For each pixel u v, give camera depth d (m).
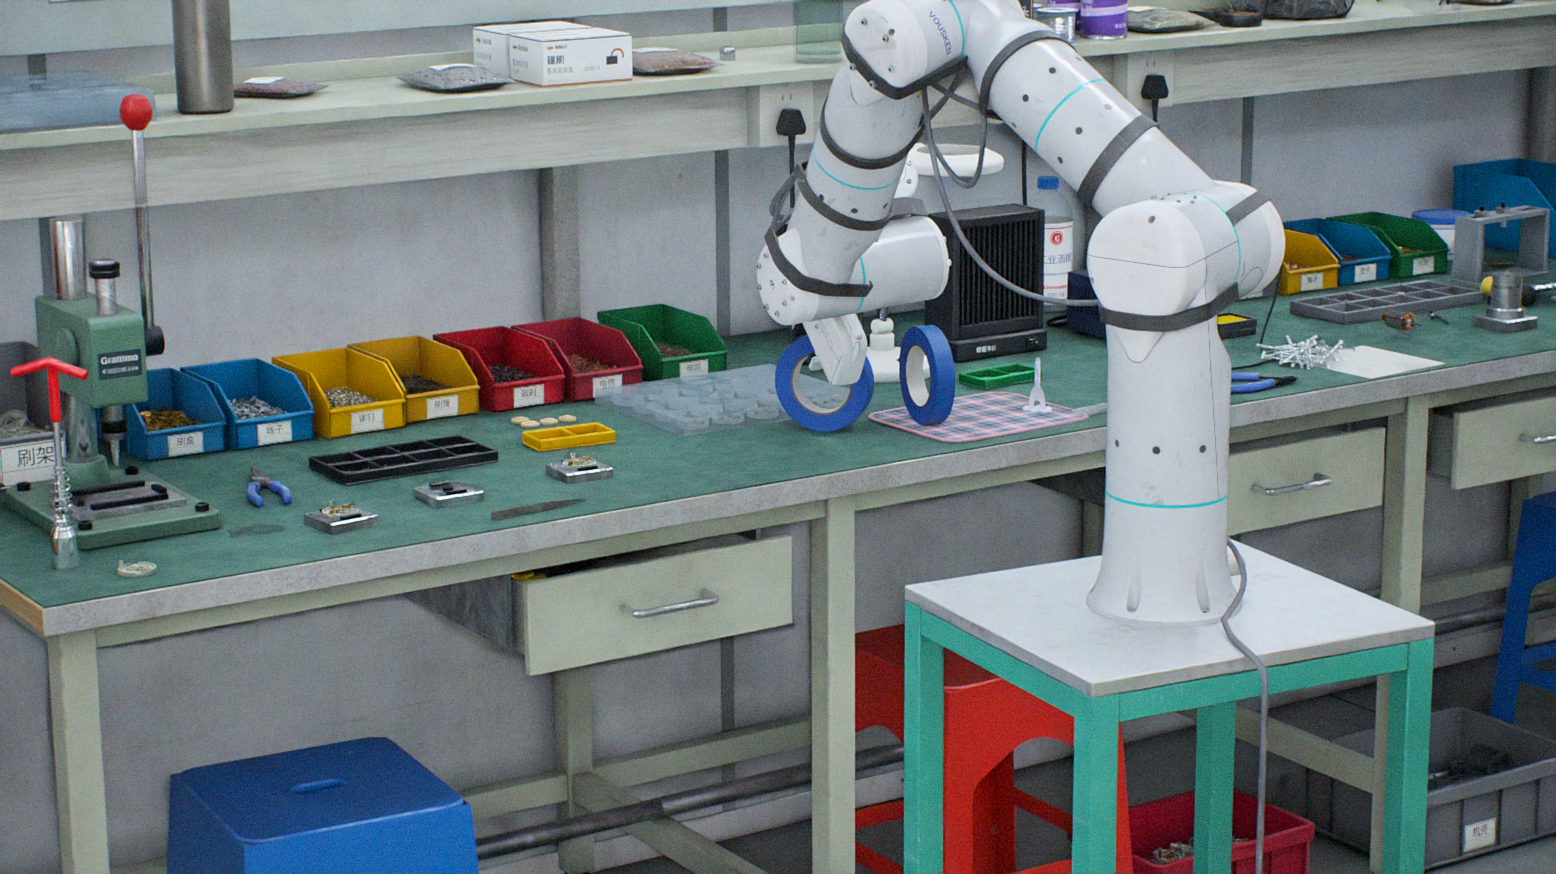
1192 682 2.947
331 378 3.971
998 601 3.149
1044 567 3.271
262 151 3.719
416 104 3.735
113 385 3.360
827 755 3.756
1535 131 5.215
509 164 3.910
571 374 3.984
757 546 3.604
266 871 3.377
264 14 3.865
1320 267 4.689
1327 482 4.052
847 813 3.787
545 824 4.082
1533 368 4.251
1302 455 4.068
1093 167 3.104
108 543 3.324
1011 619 3.087
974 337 4.229
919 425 3.841
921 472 3.691
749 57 4.163
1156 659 2.957
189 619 3.246
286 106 3.691
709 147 4.072
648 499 3.507
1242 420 3.966
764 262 3.500
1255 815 4.423
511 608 3.506
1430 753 4.770
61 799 3.227
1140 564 3.071
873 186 3.348
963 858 3.909
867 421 3.876
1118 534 3.085
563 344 4.154
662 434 3.815
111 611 3.143
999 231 4.216
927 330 3.810
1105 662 2.949
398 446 3.716
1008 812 4.291
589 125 3.964
